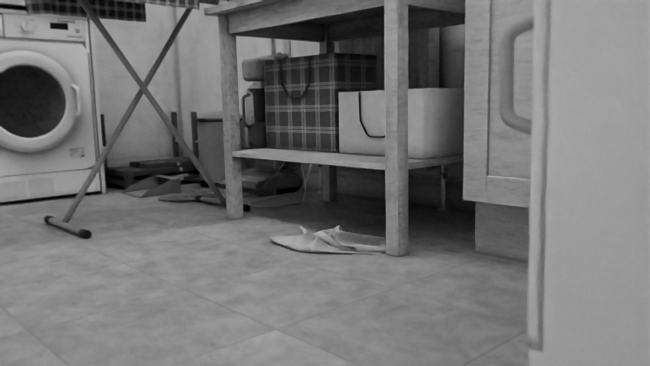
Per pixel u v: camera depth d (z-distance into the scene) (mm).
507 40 741
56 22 2639
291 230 1923
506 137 1435
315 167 2819
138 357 966
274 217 2154
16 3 2492
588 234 610
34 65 2564
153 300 1251
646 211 566
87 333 1075
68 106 2674
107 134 3432
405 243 1578
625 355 596
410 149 1682
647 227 567
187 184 3137
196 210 2336
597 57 583
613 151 582
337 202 2456
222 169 2973
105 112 3413
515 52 1393
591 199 603
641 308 580
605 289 603
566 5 600
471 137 1500
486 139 1469
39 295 1303
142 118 3571
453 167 2242
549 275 647
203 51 3461
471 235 1796
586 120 598
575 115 606
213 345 1008
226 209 2345
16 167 2582
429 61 2161
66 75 2654
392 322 1096
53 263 1573
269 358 951
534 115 639
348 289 1297
